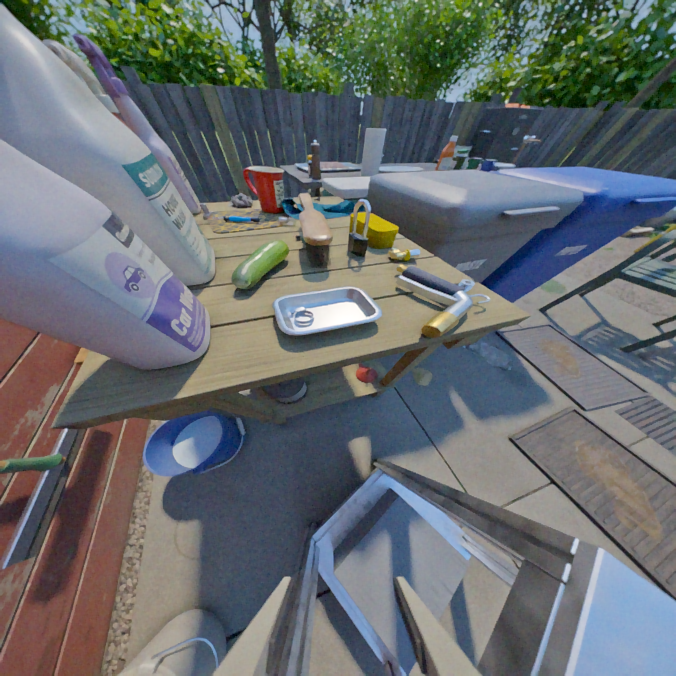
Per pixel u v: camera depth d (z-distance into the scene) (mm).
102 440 669
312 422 885
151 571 587
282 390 629
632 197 581
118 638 515
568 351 1188
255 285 332
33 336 592
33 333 595
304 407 712
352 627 529
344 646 510
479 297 322
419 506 595
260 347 243
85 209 130
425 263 396
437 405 951
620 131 2876
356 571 447
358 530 530
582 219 621
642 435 877
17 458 477
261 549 622
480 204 454
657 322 1353
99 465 634
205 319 250
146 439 831
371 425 882
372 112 2253
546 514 692
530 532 180
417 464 785
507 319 287
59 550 488
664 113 2557
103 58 344
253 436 842
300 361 230
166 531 644
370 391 760
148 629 521
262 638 61
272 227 507
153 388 203
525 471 776
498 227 533
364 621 456
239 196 610
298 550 622
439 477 758
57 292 114
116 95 362
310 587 387
